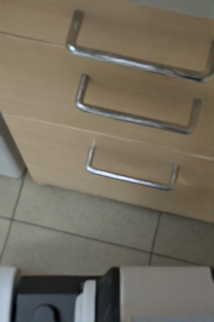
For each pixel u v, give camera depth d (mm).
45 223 1344
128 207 1353
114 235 1335
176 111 742
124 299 658
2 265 1319
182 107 727
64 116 853
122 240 1332
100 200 1358
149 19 558
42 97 805
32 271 1315
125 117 689
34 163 1129
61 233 1338
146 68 558
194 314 622
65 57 675
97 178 1122
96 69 685
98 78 706
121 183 1115
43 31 630
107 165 1028
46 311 1048
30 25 624
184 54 604
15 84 785
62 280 1124
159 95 710
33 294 1093
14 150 1201
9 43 676
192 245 1328
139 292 670
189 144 839
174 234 1335
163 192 1104
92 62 670
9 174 1303
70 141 953
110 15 568
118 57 559
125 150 930
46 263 1319
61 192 1363
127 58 559
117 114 690
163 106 737
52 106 827
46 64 704
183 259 1319
